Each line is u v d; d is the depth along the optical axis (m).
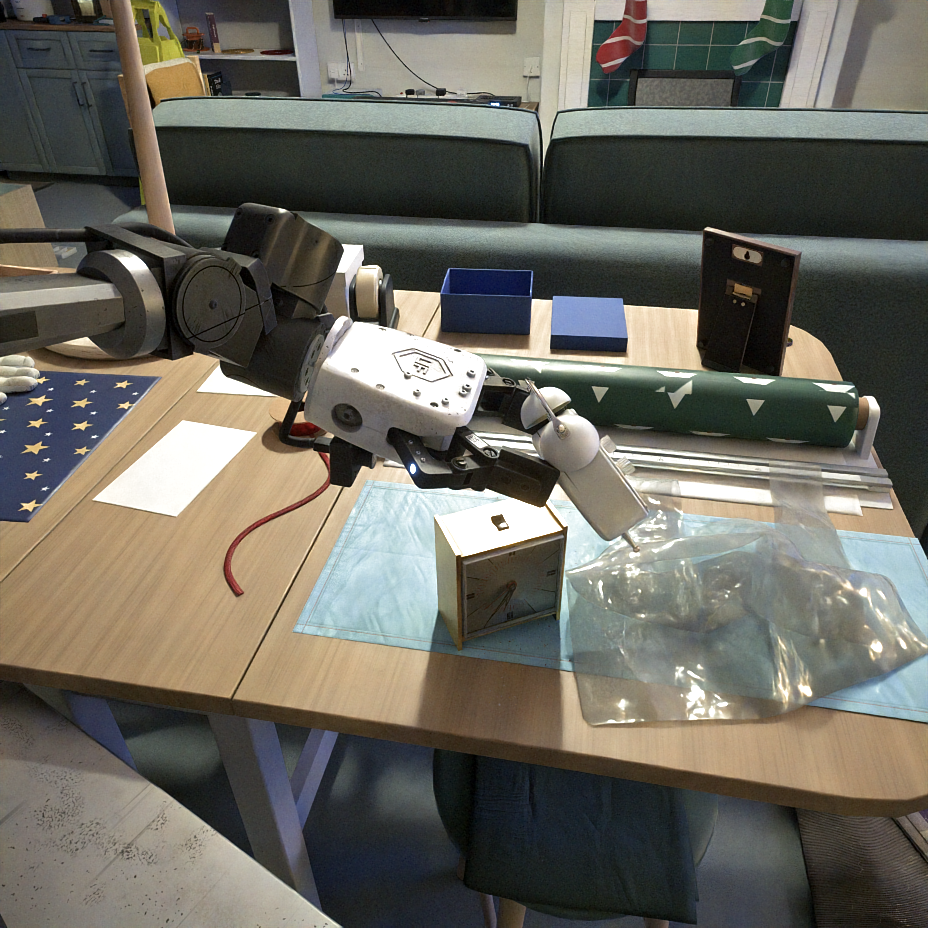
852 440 0.841
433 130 1.305
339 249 0.499
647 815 0.780
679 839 0.757
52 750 0.587
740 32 3.499
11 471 0.818
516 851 0.745
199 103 1.434
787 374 0.983
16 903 0.496
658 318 1.127
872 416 0.796
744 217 1.304
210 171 1.398
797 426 0.802
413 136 1.294
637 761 0.527
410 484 0.792
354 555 0.702
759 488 0.777
